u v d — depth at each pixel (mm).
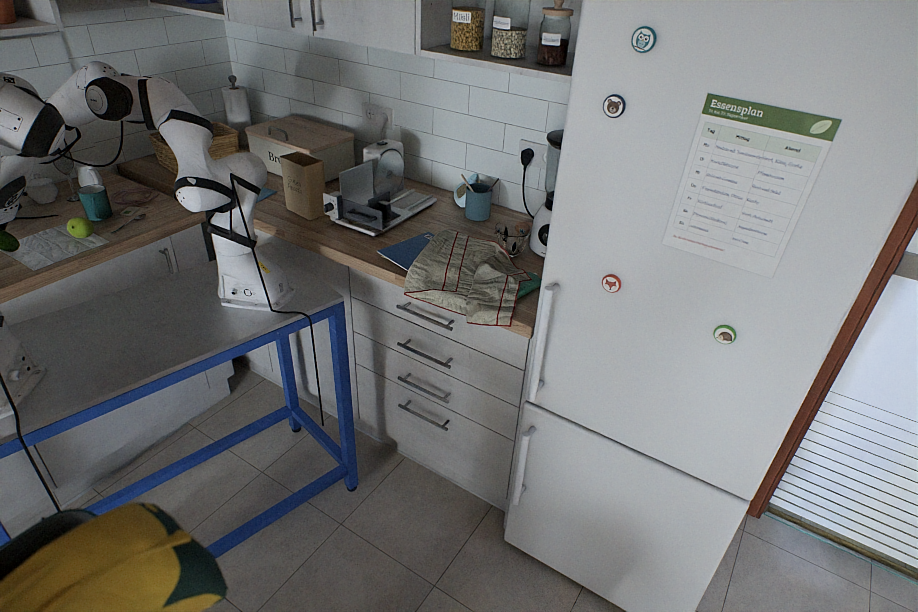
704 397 1282
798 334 1107
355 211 1859
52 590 409
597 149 1159
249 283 1588
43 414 1246
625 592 1733
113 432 2029
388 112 2209
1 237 1585
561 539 1785
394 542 1981
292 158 1964
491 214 2066
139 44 2220
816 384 1779
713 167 1052
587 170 1190
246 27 2425
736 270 1116
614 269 1260
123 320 1538
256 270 1597
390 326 1880
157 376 1374
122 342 1461
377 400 2115
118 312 1566
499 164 2055
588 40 1073
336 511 2073
